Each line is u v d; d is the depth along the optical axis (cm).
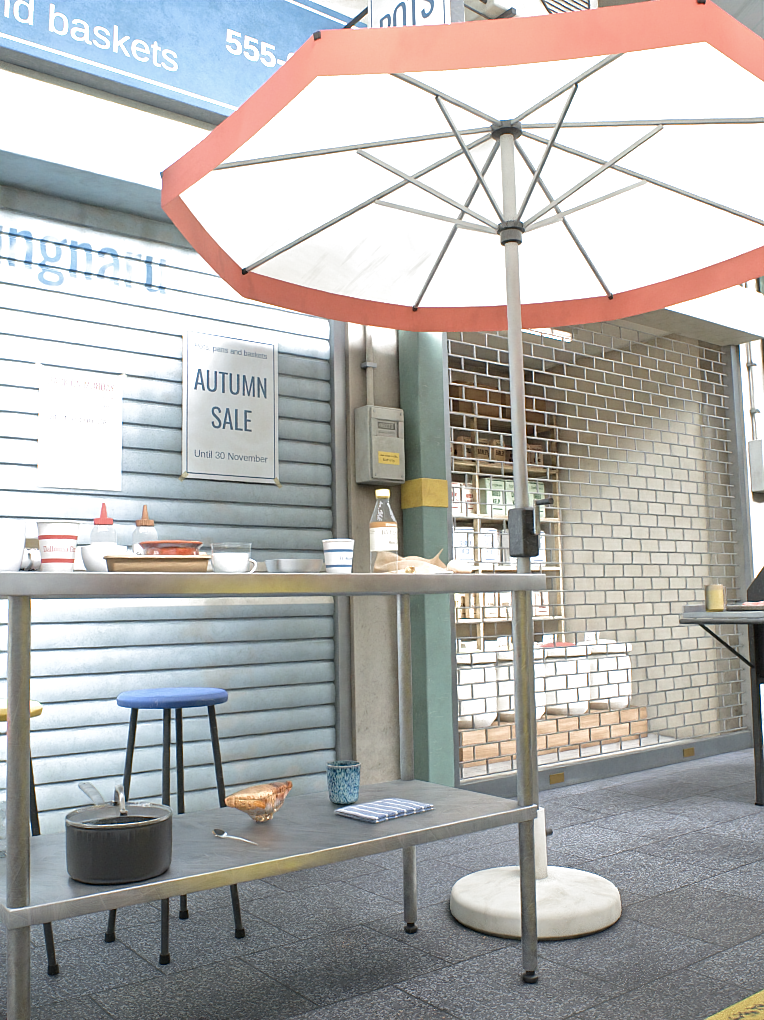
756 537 574.7
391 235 344.7
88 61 330.3
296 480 384.2
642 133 282.7
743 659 403.8
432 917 270.5
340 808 227.6
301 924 266.7
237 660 360.0
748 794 426.0
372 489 399.8
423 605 391.1
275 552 375.5
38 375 324.0
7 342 318.6
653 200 320.8
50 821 311.6
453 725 417.4
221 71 363.6
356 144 284.0
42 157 306.8
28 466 320.4
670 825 372.8
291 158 278.9
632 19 193.7
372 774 385.6
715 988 213.7
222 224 307.5
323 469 392.7
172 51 351.3
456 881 305.6
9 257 322.1
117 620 333.4
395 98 253.4
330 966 234.6
